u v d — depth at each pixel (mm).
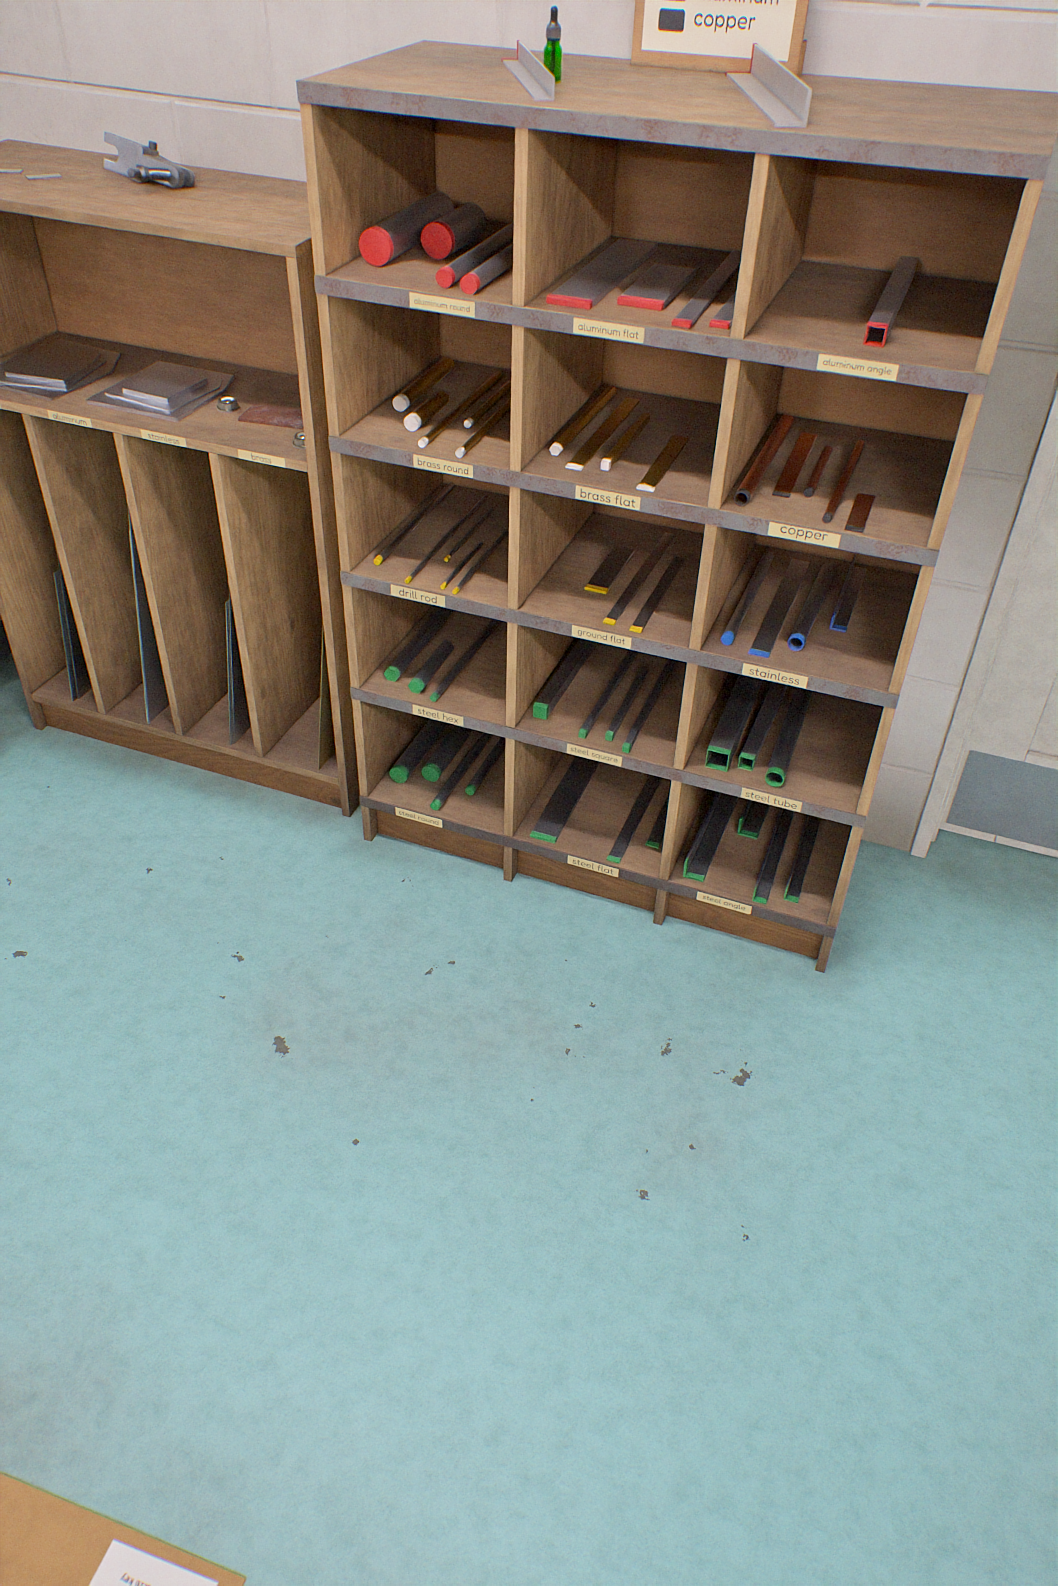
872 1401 1589
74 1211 1772
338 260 1746
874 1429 1562
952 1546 1463
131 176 1909
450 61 1719
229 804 2497
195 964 2150
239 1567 1426
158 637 2364
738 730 2040
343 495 1937
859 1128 1914
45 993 2091
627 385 2057
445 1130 1891
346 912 2260
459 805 2327
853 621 1939
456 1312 1665
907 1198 1820
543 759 2330
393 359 1984
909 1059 2024
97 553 2411
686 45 1692
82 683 2598
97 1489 1487
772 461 1842
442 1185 1816
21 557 2488
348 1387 1584
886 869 2390
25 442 2420
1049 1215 1806
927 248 1769
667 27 1688
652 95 1557
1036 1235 1780
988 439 1902
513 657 2004
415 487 2191
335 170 1681
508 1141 1878
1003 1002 2128
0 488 2387
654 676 2231
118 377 2252
